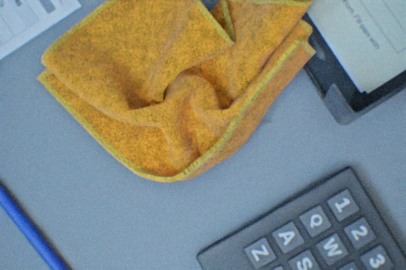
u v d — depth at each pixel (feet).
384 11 2.184
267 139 2.141
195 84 2.056
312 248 2.039
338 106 2.006
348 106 1.938
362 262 2.019
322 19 2.180
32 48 2.183
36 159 2.131
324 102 2.133
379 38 2.171
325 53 2.168
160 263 2.085
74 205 2.110
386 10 2.184
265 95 2.047
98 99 2.062
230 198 2.114
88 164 2.129
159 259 2.087
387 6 2.186
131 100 2.078
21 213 2.081
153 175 2.060
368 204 2.047
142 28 2.178
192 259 2.087
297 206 2.056
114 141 2.115
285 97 2.160
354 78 2.154
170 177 2.045
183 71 2.128
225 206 2.110
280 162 2.130
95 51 2.150
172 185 2.120
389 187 2.119
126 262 2.085
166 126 2.015
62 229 2.100
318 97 2.160
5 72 2.171
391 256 2.026
